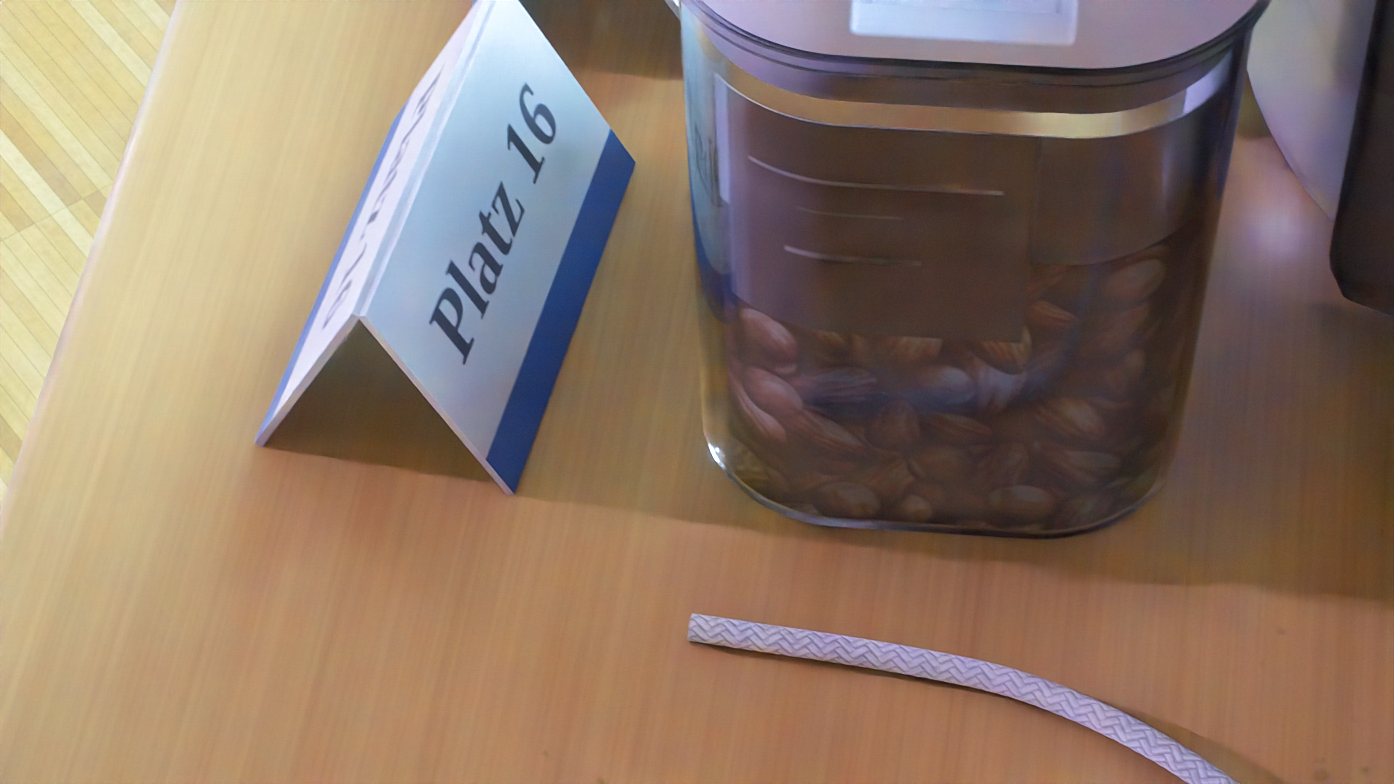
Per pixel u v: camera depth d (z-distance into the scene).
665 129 0.667
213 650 0.592
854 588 0.597
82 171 1.829
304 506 0.612
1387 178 0.528
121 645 0.594
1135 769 0.572
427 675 0.588
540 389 0.623
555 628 0.593
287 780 0.575
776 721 0.580
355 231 0.636
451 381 0.599
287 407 0.608
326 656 0.591
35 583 0.602
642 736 0.579
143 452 0.620
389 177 0.627
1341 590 0.593
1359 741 0.574
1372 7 0.588
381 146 0.666
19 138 1.845
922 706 0.581
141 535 0.608
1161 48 0.498
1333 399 0.620
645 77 0.676
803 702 0.582
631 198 0.656
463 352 0.603
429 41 0.684
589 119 0.648
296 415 0.625
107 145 1.840
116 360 0.634
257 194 0.659
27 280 1.781
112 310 0.642
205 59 0.683
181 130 0.671
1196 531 0.603
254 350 0.635
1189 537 0.602
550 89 0.638
